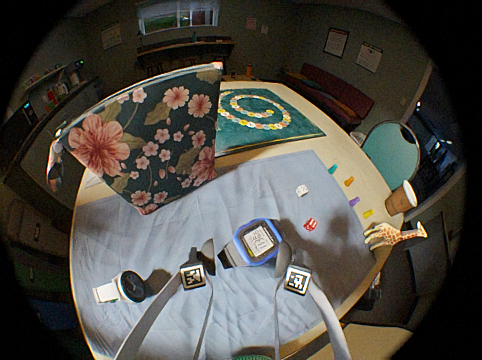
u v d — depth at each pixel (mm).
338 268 151
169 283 70
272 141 301
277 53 2255
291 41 1972
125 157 118
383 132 450
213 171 227
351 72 1226
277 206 212
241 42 1927
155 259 154
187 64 2071
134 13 696
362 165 298
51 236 411
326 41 1256
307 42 1645
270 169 255
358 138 1571
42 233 310
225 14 1307
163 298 58
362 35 573
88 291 93
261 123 342
